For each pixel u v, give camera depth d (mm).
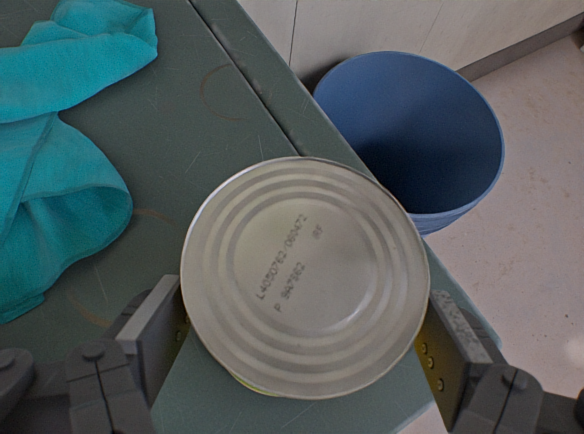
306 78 683
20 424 81
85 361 84
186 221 230
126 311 112
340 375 107
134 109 258
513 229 952
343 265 119
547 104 1127
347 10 595
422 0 674
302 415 194
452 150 718
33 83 245
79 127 250
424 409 200
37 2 292
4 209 208
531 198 992
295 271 117
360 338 112
